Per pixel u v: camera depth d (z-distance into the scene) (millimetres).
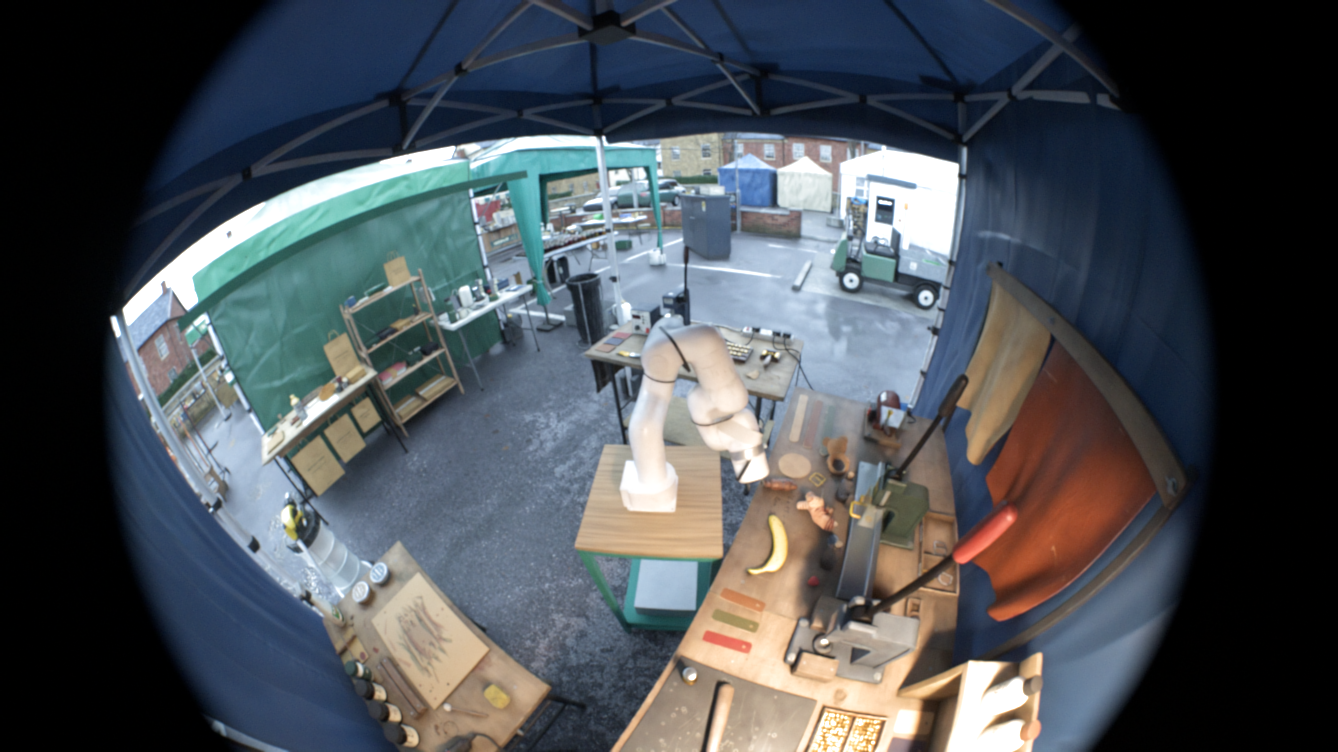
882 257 4083
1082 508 211
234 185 281
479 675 605
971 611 502
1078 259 294
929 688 317
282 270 1423
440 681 561
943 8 254
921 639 471
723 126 1406
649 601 1209
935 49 513
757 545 767
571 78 1226
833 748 331
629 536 829
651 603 1201
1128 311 159
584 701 1019
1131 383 162
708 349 615
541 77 1094
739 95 1254
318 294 1804
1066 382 313
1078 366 275
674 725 432
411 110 774
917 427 1025
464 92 922
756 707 446
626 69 1216
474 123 1011
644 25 829
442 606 759
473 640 685
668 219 10084
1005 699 145
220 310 950
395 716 414
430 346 2679
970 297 986
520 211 3317
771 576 693
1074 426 278
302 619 539
